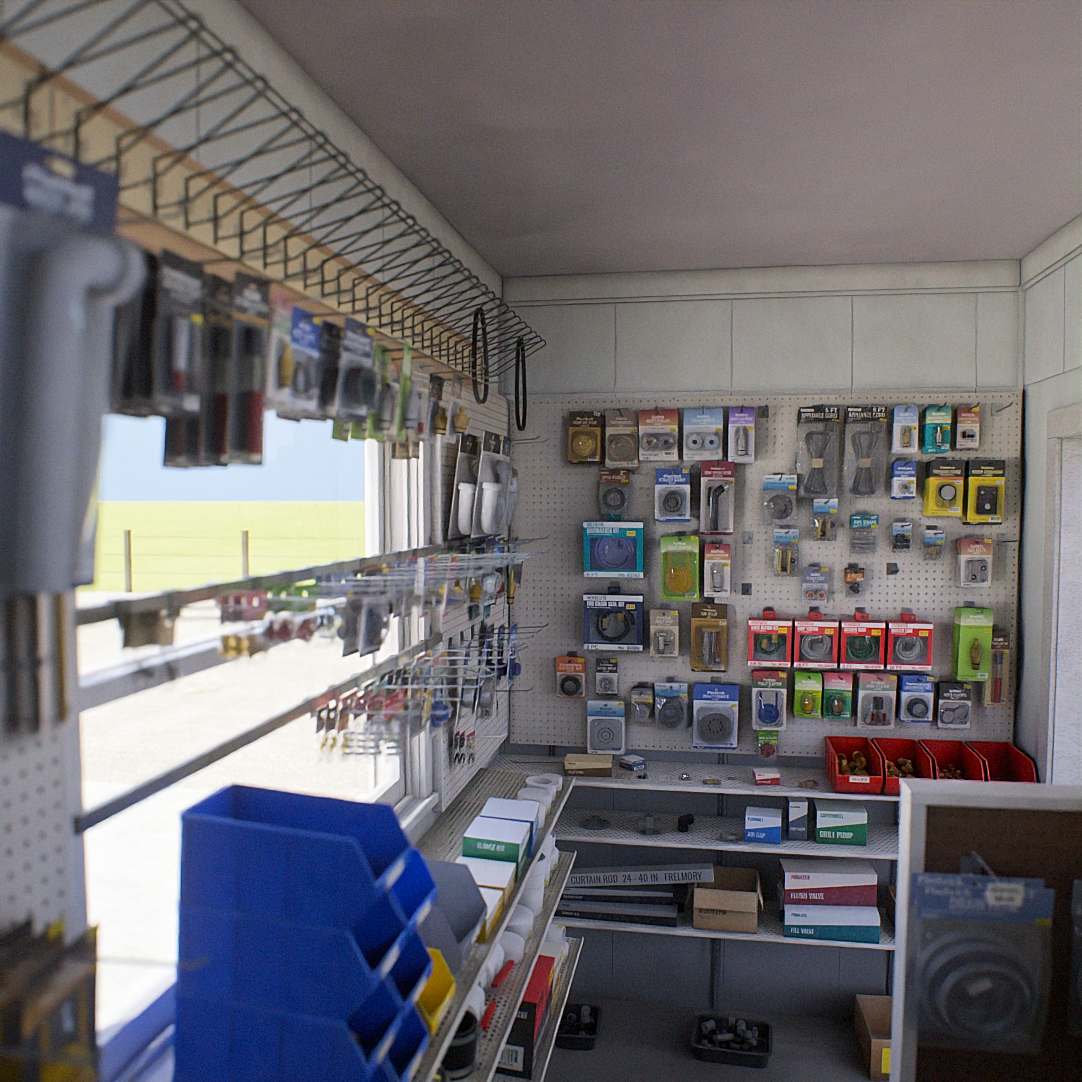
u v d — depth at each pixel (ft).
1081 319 8.385
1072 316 8.599
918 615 10.197
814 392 10.425
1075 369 8.559
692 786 9.931
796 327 10.419
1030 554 9.782
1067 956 4.972
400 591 6.691
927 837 5.079
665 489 10.330
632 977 11.111
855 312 10.297
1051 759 9.035
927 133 6.496
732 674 10.590
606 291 10.730
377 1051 3.947
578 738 10.943
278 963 3.871
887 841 9.942
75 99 3.380
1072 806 4.922
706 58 5.412
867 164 7.138
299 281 5.256
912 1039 5.128
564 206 8.254
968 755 9.813
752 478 10.449
